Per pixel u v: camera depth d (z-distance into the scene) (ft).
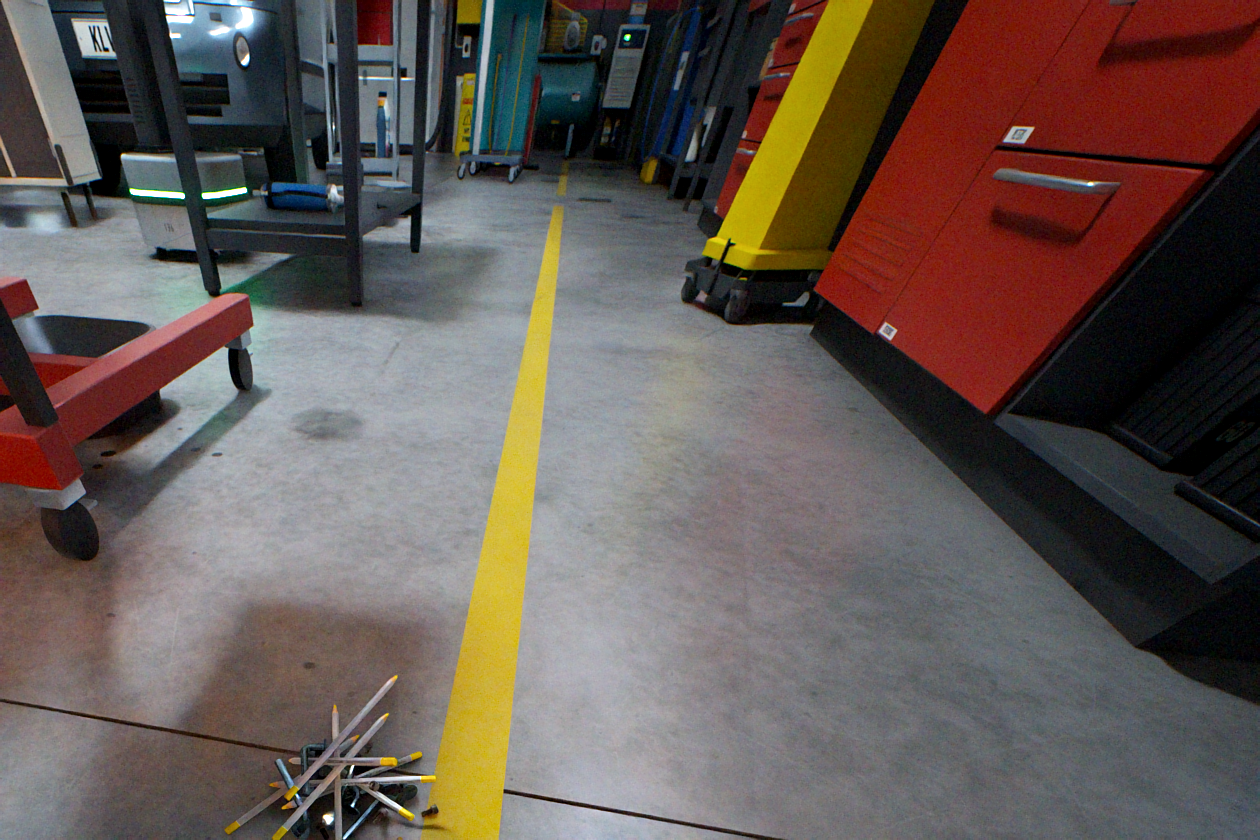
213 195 6.068
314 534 2.482
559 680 1.878
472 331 4.767
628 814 1.544
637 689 1.856
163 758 1.625
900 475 3.005
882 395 3.753
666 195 12.799
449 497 2.740
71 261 6.454
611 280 6.302
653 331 4.876
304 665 1.905
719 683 1.883
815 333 4.794
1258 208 2.014
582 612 2.134
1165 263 2.169
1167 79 2.178
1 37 6.534
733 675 1.911
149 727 1.724
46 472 1.944
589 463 3.034
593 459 3.069
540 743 1.690
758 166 4.678
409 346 4.438
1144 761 1.687
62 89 7.395
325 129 14.643
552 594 2.210
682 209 10.804
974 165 3.113
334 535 2.480
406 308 5.262
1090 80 2.506
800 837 1.487
